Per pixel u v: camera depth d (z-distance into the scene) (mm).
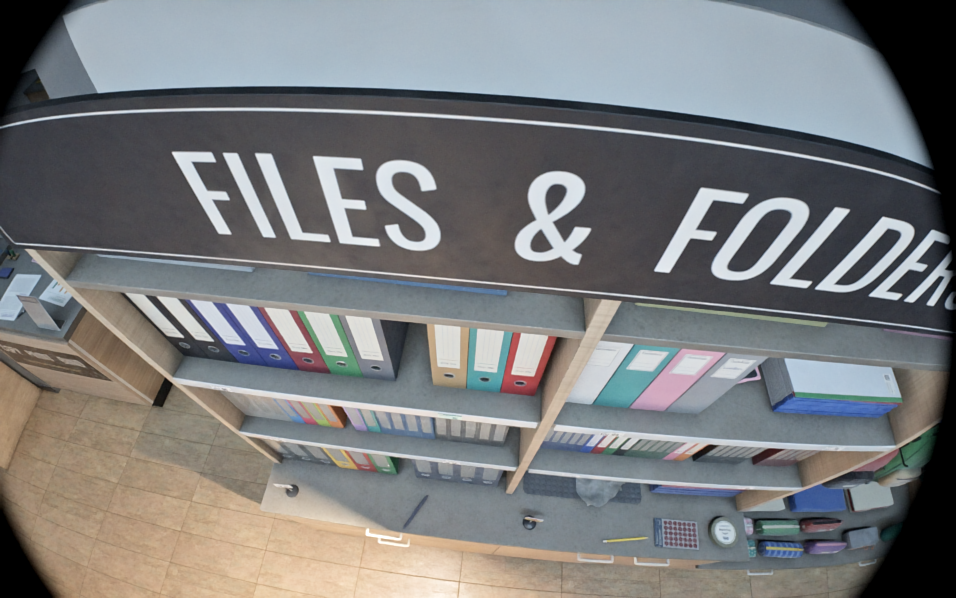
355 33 589
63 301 1932
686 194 373
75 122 371
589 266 468
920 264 389
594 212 404
